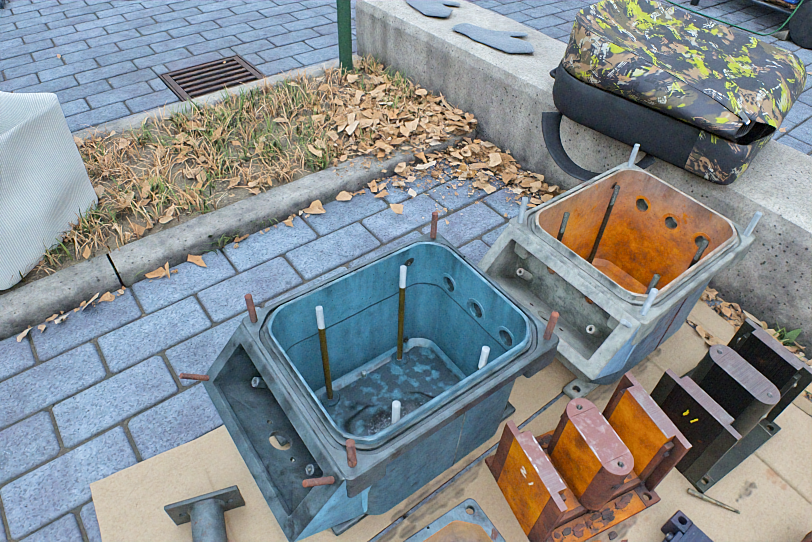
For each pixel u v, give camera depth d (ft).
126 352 3.163
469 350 2.856
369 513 2.436
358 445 1.922
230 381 2.404
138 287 3.552
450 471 2.694
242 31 6.855
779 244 3.209
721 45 3.498
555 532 2.453
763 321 3.484
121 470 2.618
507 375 2.166
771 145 3.724
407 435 1.958
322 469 1.892
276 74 5.989
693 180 3.520
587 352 2.666
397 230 4.069
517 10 7.829
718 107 3.029
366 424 2.796
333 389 2.938
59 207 3.554
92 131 4.643
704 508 2.584
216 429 2.811
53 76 5.809
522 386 3.079
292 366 2.114
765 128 3.239
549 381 3.110
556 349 2.350
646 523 2.527
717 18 8.110
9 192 3.180
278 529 2.455
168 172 4.354
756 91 3.053
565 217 2.941
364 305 2.701
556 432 2.544
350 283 2.529
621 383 2.608
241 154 4.508
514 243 2.901
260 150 4.435
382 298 2.761
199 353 3.189
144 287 3.554
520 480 2.373
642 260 3.499
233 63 6.150
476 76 4.736
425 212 4.240
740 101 3.024
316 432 1.952
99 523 2.426
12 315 3.185
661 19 3.774
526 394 3.041
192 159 4.505
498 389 2.185
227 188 4.219
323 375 2.850
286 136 4.819
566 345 2.560
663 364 3.223
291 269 3.725
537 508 2.279
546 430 2.879
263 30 6.892
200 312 3.413
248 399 2.387
